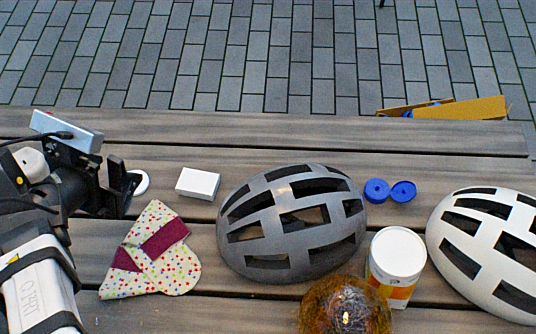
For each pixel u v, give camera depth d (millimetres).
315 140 1459
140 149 1458
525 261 914
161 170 1050
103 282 907
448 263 851
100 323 871
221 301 888
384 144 1444
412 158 1413
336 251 876
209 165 1054
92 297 898
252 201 856
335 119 1501
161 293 930
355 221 864
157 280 904
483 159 1405
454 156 1414
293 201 829
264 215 827
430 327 852
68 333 386
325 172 880
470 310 899
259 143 1458
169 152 1449
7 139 1511
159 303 889
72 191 635
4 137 1503
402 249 796
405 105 2004
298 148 1454
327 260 860
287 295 896
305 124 1493
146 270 915
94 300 895
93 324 871
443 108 1646
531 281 778
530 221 795
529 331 844
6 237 525
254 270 853
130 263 928
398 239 806
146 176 1032
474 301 855
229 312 876
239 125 1498
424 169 1391
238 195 888
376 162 1409
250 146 1461
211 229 969
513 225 795
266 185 855
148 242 946
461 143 1438
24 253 492
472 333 845
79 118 1531
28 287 446
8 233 531
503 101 1663
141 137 1483
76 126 601
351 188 881
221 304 885
